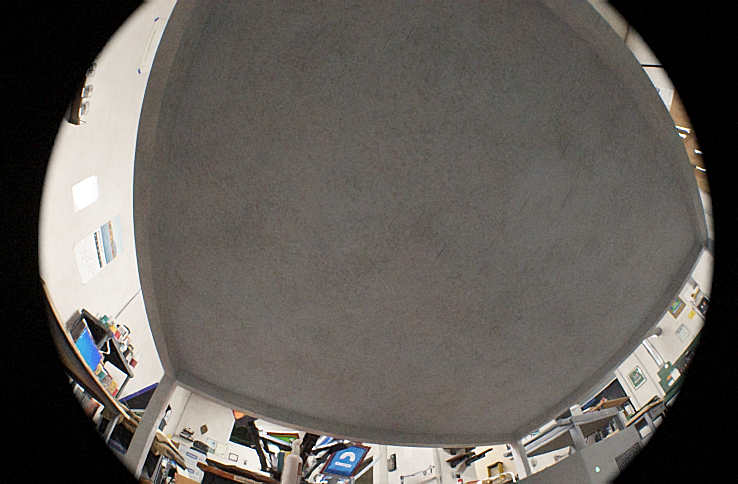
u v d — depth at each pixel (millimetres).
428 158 351
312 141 337
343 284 453
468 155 348
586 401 3925
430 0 238
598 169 347
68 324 980
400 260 431
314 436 1075
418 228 403
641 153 321
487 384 644
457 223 400
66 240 934
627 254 439
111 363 1493
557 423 857
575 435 781
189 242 409
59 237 850
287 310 484
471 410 730
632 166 337
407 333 517
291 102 309
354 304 476
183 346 565
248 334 523
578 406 1005
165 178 344
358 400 659
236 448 3998
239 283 453
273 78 290
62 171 747
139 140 269
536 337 550
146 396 2052
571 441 1049
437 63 286
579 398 725
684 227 402
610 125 305
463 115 320
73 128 715
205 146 329
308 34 262
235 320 502
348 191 373
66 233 923
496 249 424
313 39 267
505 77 289
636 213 387
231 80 285
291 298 469
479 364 587
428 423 764
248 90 295
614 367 636
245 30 249
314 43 270
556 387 718
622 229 406
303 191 372
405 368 580
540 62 271
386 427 769
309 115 319
